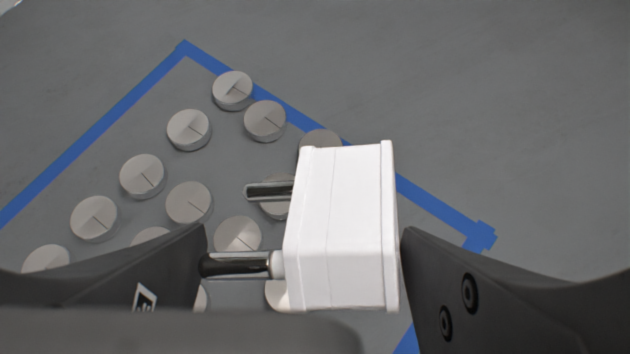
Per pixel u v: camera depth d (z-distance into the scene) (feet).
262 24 2.044
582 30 1.927
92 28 2.090
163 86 1.919
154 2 2.143
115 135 1.823
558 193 1.610
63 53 2.032
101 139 1.818
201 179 1.714
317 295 0.413
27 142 1.832
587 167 1.648
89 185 1.729
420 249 0.419
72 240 1.634
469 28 1.966
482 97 1.806
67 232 1.648
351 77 1.886
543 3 2.006
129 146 1.796
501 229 1.564
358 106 1.820
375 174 0.454
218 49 1.993
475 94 1.814
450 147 1.715
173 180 1.718
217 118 1.832
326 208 0.432
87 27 2.095
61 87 1.947
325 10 2.060
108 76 1.960
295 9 2.073
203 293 1.469
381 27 1.997
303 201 0.440
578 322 0.198
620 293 0.173
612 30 1.918
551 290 0.218
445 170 1.674
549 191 1.615
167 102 1.881
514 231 1.558
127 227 1.644
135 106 1.881
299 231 0.414
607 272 1.481
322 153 0.492
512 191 1.623
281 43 1.988
